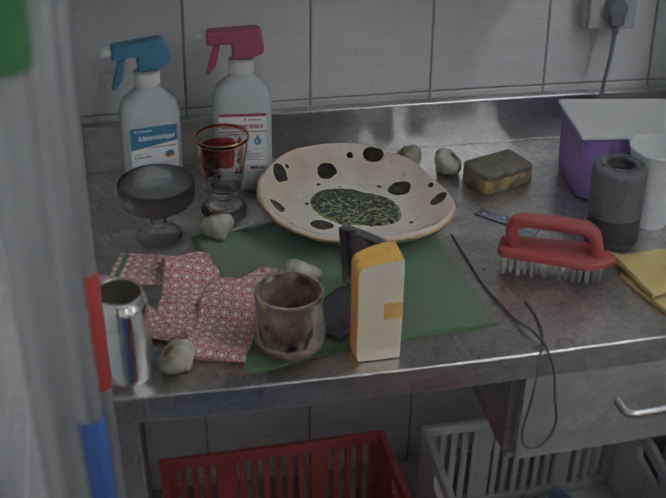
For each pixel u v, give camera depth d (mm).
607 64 1836
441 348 1395
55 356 565
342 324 1416
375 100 1857
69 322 838
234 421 2143
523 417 1454
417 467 2220
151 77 1605
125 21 1707
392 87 1851
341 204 1661
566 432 1484
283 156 1716
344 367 1361
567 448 1501
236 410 1341
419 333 1420
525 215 1515
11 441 718
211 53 1643
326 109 1811
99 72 1741
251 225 1650
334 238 1525
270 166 1682
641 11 1864
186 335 1391
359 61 1817
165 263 1505
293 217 1618
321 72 1814
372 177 1730
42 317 550
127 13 1701
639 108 1756
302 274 1377
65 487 607
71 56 966
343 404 2171
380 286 1318
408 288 1510
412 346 1399
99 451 904
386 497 1973
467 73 1864
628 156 1583
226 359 1358
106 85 1754
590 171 1698
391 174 1726
